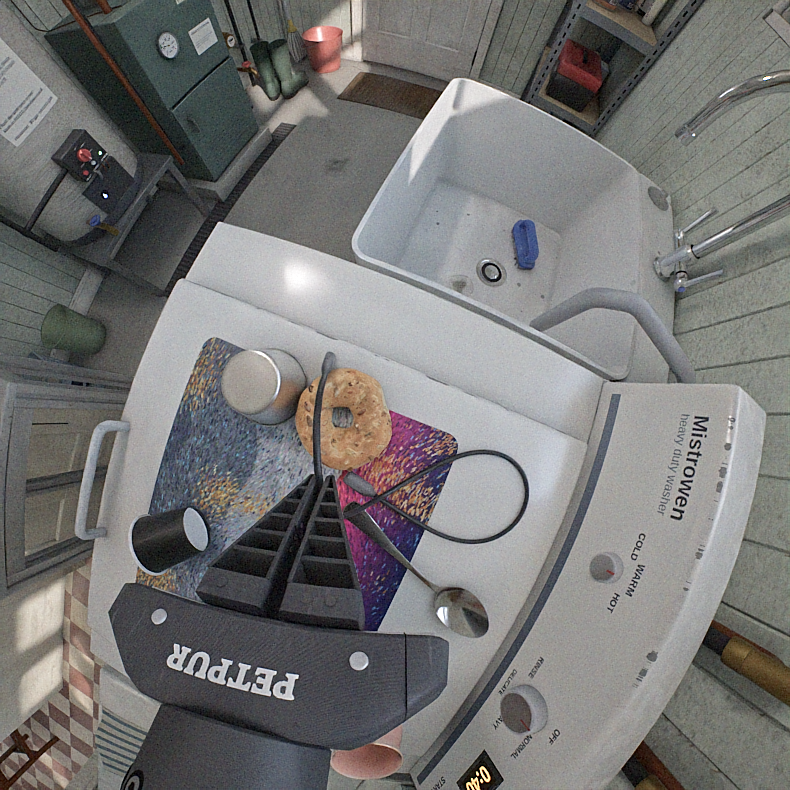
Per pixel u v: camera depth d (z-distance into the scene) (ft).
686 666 0.444
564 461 0.893
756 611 0.461
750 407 0.538
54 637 2.668
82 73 1.550
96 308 3.667
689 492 0.582
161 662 0.165
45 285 2.697
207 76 2.348
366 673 0.194
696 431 0.624
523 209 2.359
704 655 0.536
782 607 0.393
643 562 0.615
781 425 0.615
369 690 0.180
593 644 0.605
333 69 4.510
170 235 3.911
